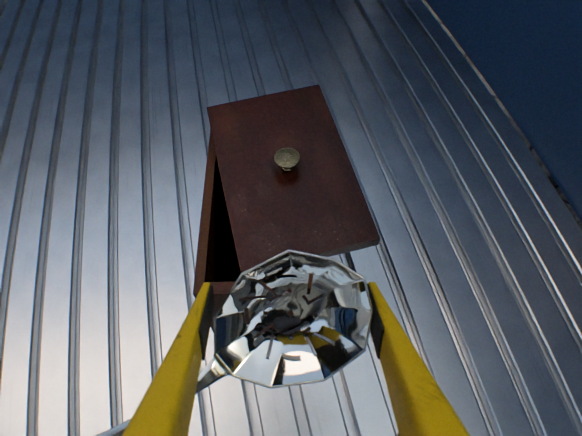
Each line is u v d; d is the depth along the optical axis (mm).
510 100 518
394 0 672
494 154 489
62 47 616
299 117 367
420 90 550
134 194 462
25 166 499
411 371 152
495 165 480
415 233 438
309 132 357
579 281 409
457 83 573
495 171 475
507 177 470
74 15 666
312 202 318
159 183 470
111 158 493
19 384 349
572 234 428
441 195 457
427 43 607
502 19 497
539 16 434
